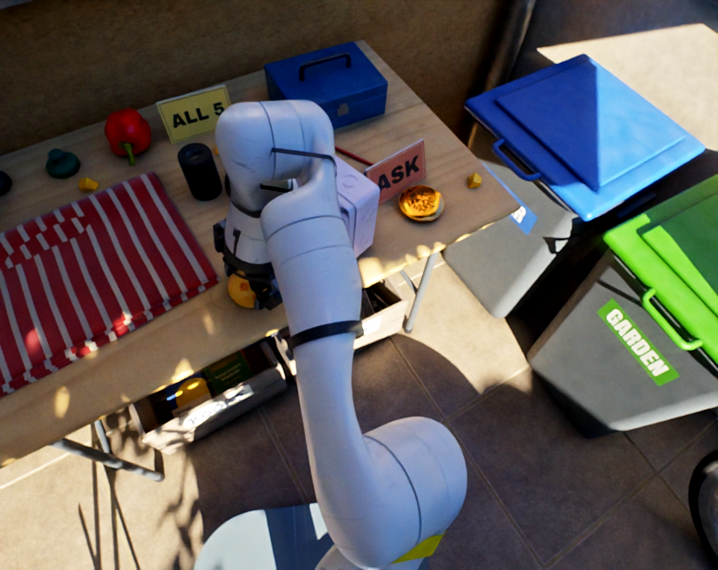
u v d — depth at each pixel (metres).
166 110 0.823
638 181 0.960
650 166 0.986
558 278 1.489
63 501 1.166
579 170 0.948
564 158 0.964
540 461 1.289
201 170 0.739
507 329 1.489
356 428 0.322
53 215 0.736
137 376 0.641
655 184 1.109
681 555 1.184
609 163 0.965
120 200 0.767
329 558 0.441
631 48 1.123
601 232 1.227
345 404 0.325
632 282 0.897
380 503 0.303
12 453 0.580
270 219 0.369
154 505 1.176
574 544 1.189
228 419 1.272
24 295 0.686
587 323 1.080
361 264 0.755
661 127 1.035
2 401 0.612
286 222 0.362
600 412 1.189
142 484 1.199
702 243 0.872
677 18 0.999
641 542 1.196
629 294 0.918
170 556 1.122
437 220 0.809
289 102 0.394
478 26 1.267
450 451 0.349
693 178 1.132
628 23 1.101
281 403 1.329
